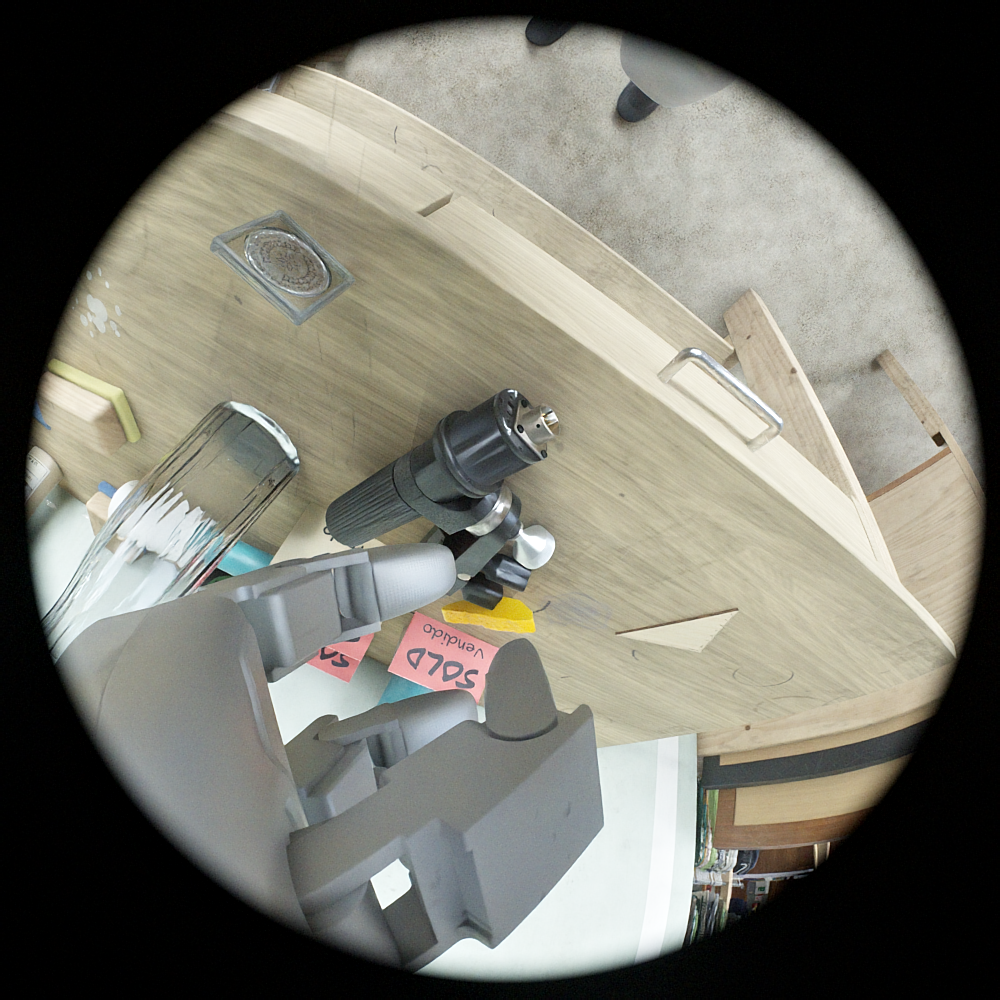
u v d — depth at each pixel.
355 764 0.116
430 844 0.054
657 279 0.964
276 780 0.054
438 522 0.264
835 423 1.095
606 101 0.732
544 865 0.064
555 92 0.739
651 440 0.237
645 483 0.260
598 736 0.662
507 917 0.057
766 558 0.282
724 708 0.478
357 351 0.240
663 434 0.232
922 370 0.915
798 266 0.856
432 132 0.688
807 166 0.708
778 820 0.646
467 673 0.476
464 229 0.280
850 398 1.033
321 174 0.173
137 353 0.282
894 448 1.091
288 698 0.556
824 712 0.670
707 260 0.904
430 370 0.238
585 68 0.694
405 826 0.054
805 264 0.848
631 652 0.424
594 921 0.574
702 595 0.328
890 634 0.309
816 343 0.963
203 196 0.188
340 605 0.138
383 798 0.061
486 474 0.223
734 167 0.758
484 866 0.054
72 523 0.510
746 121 0.687
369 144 0.289
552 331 0.205
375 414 0.273
